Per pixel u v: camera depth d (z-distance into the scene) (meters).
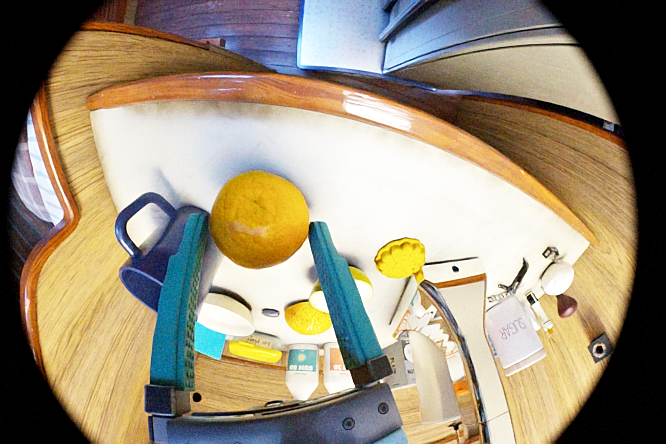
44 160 0.058
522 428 0.183
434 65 0.301
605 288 0.134
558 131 0.275
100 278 0.145
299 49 0.540
